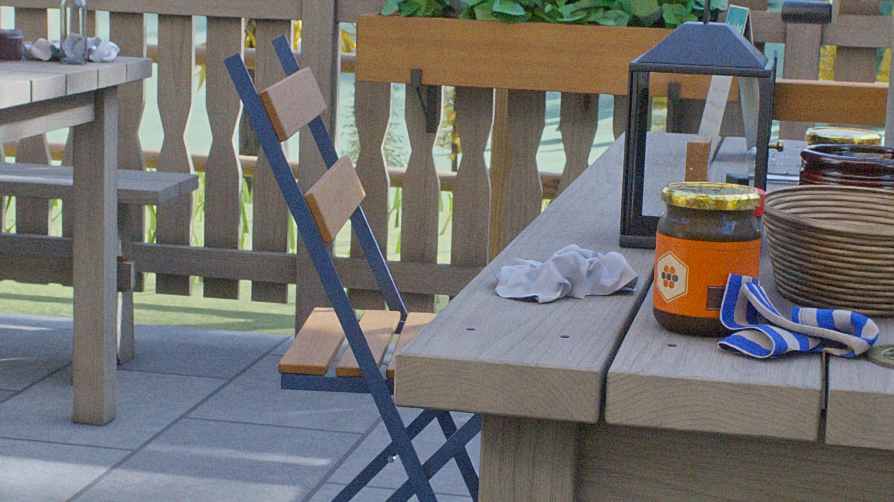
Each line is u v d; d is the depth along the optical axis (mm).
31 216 4637
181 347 4471
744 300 1348
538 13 4137
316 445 3684
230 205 4525
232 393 4060
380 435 3772
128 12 4494
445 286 4407
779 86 2831
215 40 4462
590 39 4057
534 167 4356
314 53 4355
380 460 2836
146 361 4320
